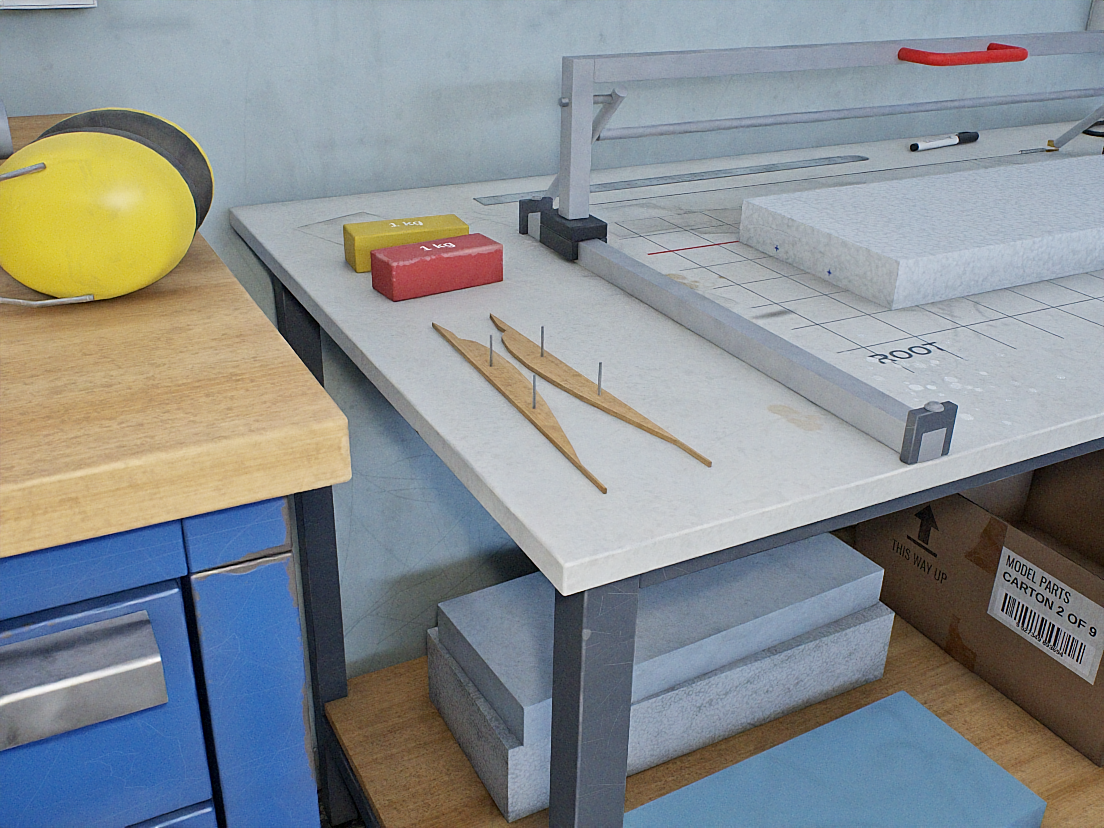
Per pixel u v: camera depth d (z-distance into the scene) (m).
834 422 0.666
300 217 1.044
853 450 0.633
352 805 1.376
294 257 0.932
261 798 0.525
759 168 1.274
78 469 0.389
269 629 0.489
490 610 1.214
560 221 0.933
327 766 1.331
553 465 0.608
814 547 1.348
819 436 0.648
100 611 0.446
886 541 1.467
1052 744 1.257
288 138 1.092
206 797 0.509
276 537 0.472
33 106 0.973
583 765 0.629
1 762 0.452
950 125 1.521
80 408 0.432
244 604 0.477
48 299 0.542
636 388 0.705
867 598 1.313
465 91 1.161
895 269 0.839
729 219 1.075
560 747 0.645
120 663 0.424
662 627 1.194
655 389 0.704
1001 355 0.770
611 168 1.260
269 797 0.527
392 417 1.278
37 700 0.411
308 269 0.904
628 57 0.900
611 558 0.531
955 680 1.356
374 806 1.151
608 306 0.842
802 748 1.185
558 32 1.185
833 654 1.287
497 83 1.175
